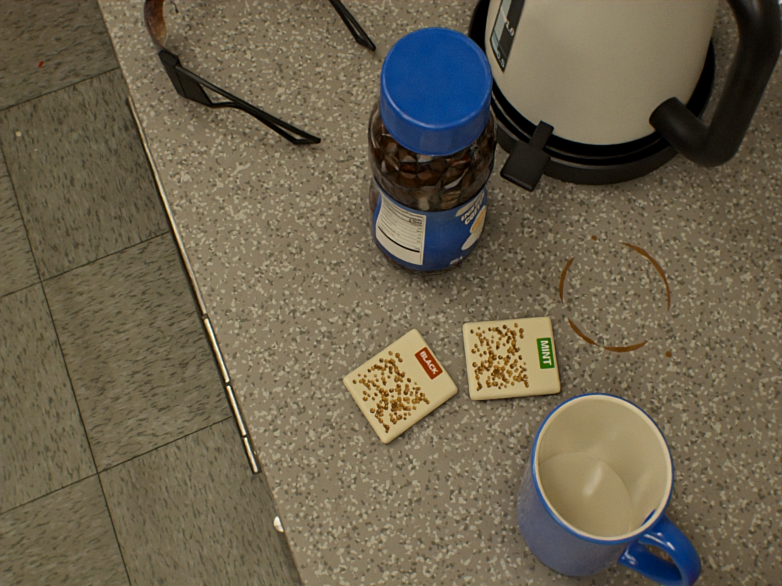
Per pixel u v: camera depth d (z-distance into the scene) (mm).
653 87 738
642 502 682
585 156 798
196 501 1634
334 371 751
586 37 701
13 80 1903
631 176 800
